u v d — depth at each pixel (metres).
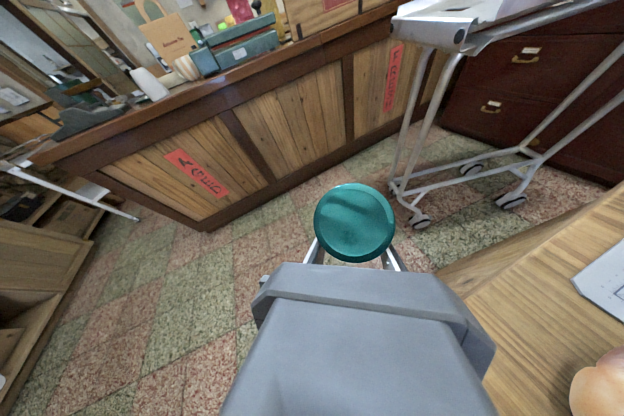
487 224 0.863
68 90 0.556
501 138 1.060
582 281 0.177
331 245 0.129
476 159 0.824
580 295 0.173
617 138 0.713
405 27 0.389
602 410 0.115
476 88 1.046
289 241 1.099
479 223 0.876
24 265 1.124
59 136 0.632
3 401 0.880
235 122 0.823
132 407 0.760
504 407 0.144
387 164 1.312
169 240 1.399
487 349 0.059
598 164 0.790
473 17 0.251
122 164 0.746
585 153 0.804
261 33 0.700
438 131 1.402
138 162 0.769
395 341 0.055
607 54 0.645
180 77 0.792
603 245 0.193
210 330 0.881
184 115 0.711
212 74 0.706
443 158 1.208
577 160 0.836
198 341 0.862
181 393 0.747
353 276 0.082
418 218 0.856
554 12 0.316
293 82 0.833
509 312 0.179
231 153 0.941
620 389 0.116
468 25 0.256
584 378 0.131
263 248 1.116
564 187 0.881
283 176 1.246
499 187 0.969
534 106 0.873
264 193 1.250
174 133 0.739
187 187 0.962
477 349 0.060
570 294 0.176
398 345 0.054
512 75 0.887
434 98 0.427
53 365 0.977
